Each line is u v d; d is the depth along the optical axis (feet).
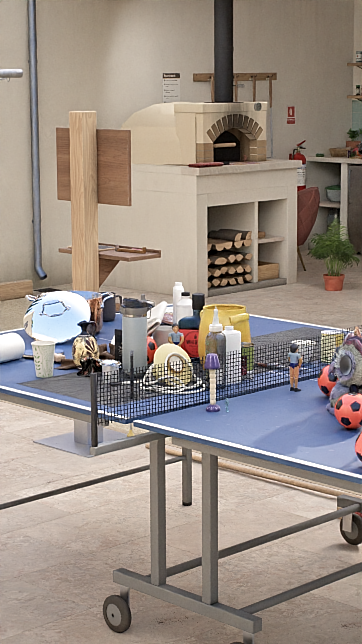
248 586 15.938
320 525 18.045
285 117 43.850
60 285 38.245
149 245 36.787
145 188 36.621
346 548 17.175
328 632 14.624
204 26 40.958
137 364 14.924
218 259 36.259
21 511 18.702
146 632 14.659
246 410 13.570
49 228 37.860
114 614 14.589
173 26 40.111
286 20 43.351
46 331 16.897
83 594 15.731
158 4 39.613
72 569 16.520
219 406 13.738
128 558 16.877
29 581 16.143
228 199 36.151
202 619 14.995
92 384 12.836
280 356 14.626
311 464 11.703
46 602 15.501
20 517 18.452
